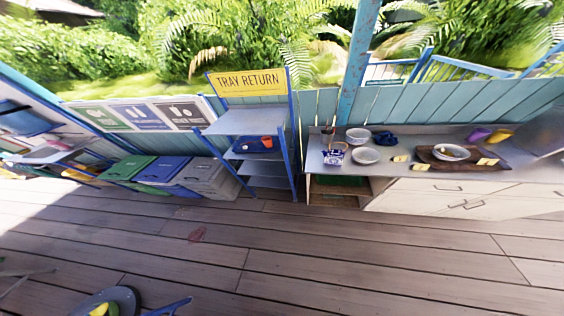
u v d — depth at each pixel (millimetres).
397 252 1168
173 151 1771
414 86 822
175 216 1593
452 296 960
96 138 1550
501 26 3464
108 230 1538
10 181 2341
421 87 823
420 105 913
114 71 6107
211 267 1204
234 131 794
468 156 757
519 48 3655
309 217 1450
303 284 1071
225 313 994
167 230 1479
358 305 966
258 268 1171
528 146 835
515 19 3301
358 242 1247
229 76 829
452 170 777
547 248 1104
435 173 772
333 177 1274
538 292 940
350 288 1032
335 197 1504
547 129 771
